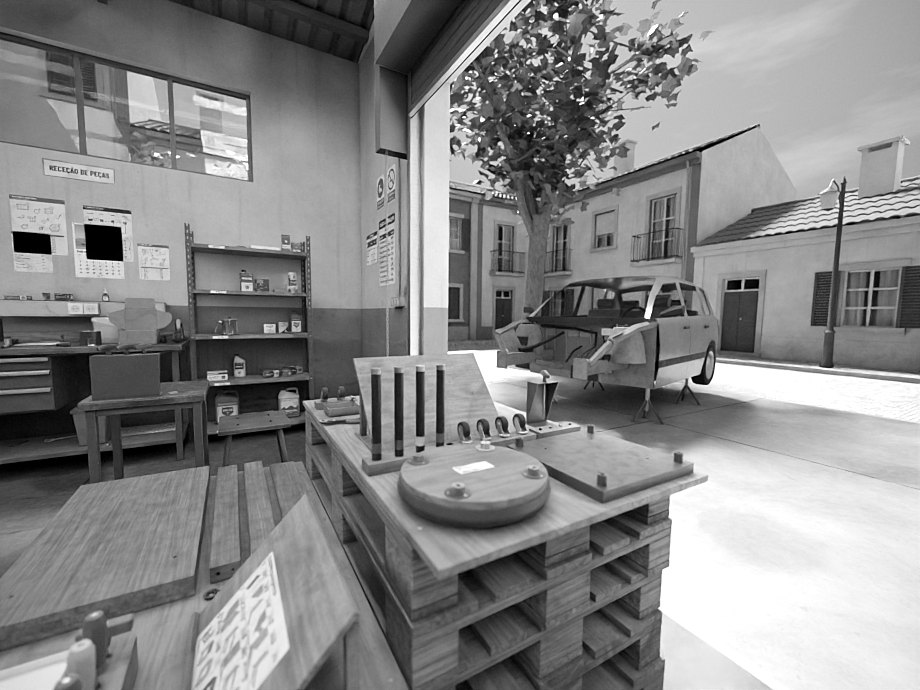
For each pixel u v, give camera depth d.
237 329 3.462
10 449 2.744
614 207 15.460
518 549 0.713
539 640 0.925
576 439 1.219
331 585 0.676
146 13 3.177
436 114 2.798
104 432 2.876
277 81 3.678
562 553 0.918
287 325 3.771
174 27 3.272
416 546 0.708
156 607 0.928
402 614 0.756
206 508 1.399
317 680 0.749
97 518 1.220
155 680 0.745
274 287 3.807
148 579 0.946
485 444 1.008
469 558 0.663
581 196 8.420
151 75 3.292
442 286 2.934
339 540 1.215
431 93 2.422
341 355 4.182
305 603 0.685
